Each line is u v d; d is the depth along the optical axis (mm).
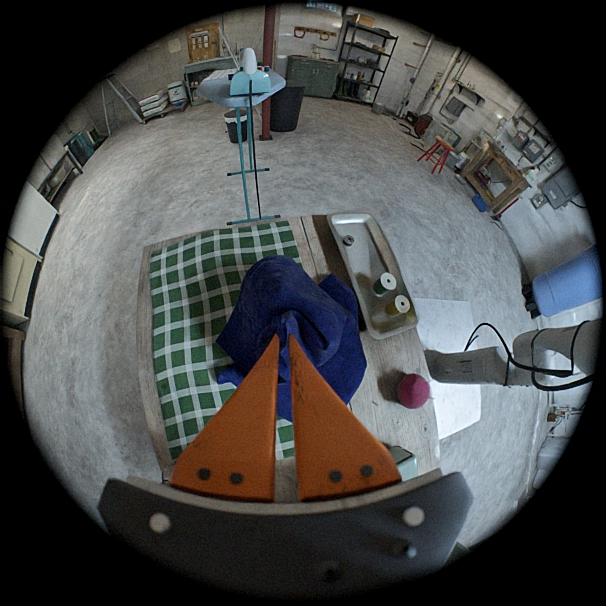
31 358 597
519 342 210
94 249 1016
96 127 1467
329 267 325
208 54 1294
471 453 872
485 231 1713
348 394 240
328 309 195
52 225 943
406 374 283
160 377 233
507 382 222
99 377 766
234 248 314
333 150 1678
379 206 1447
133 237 1092
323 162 1565
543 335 154
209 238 315
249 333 244
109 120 1537
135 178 1299
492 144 1319
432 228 1479
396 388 274
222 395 242
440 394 434
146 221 1147
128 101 1439
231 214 1234
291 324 168
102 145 1583
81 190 1209
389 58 1499
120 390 778
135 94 1393
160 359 242
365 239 351
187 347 255
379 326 299
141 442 704
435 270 1316
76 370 729
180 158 1427
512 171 1250
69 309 837
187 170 1365
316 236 343
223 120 1778
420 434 251
